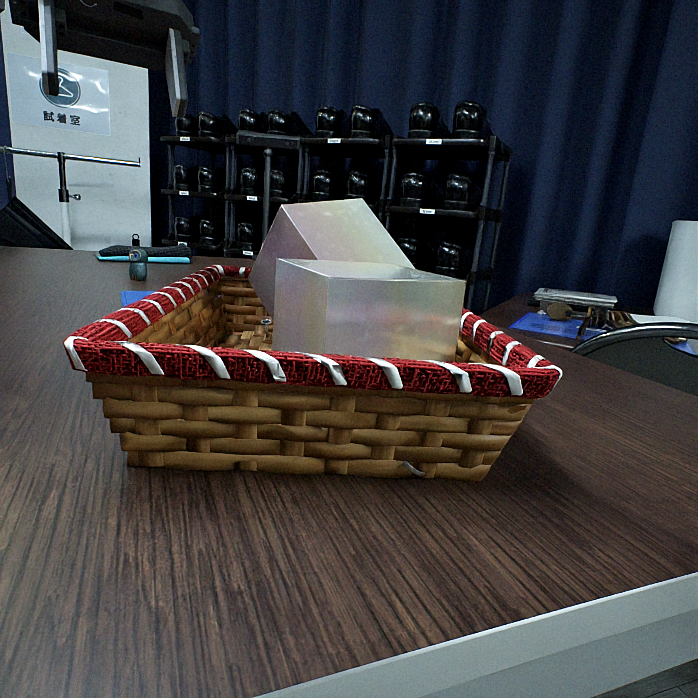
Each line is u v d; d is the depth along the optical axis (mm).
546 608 195
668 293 1288
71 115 1828
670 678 1096
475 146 1383
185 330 414
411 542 227
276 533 225
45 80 338
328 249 438
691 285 1257
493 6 1581
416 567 211
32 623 169
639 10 1379
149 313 328
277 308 383
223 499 248
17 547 203
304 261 376
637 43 1405
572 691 231
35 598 179
